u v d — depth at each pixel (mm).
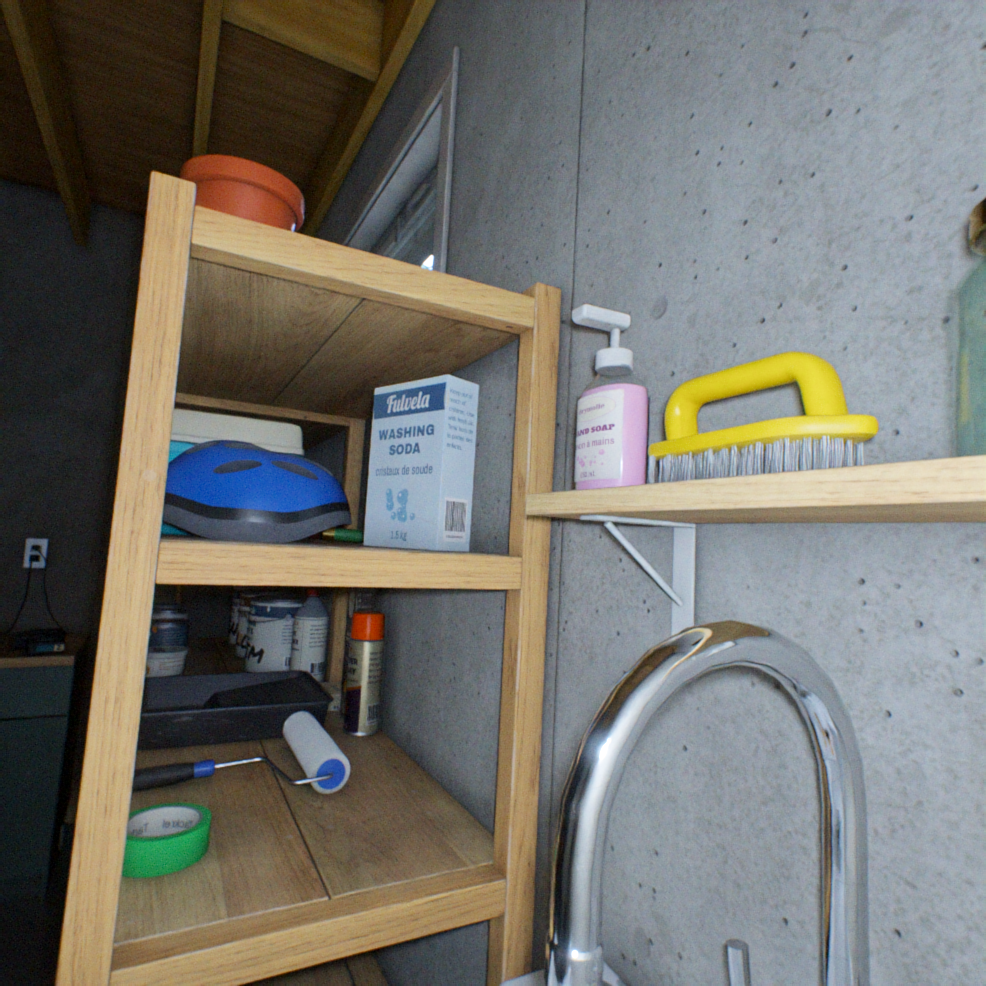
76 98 2036
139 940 571
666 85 653
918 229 413
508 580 728
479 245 1038
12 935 1910
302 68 1843
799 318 486
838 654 433
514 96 973
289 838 768
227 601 2832
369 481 854
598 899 270
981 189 383
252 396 1342
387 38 1554
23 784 2058
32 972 1760
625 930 591
